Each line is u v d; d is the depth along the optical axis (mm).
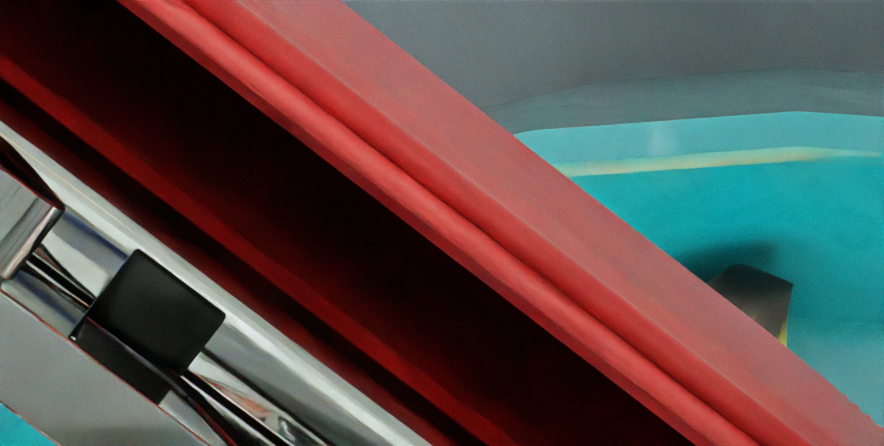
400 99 87
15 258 81
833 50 296
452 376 104
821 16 294
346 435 90
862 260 289
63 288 88
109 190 89
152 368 88
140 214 89
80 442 81
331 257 111
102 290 88
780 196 276
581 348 85
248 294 89
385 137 82
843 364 310
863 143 205
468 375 108
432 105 99
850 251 287
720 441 84
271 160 132
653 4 296
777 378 95
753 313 280
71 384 81
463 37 301
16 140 88
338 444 90
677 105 220
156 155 101
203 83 145
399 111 85
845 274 293
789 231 284
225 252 93
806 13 294
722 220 282
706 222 282
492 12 299
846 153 206
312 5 106
